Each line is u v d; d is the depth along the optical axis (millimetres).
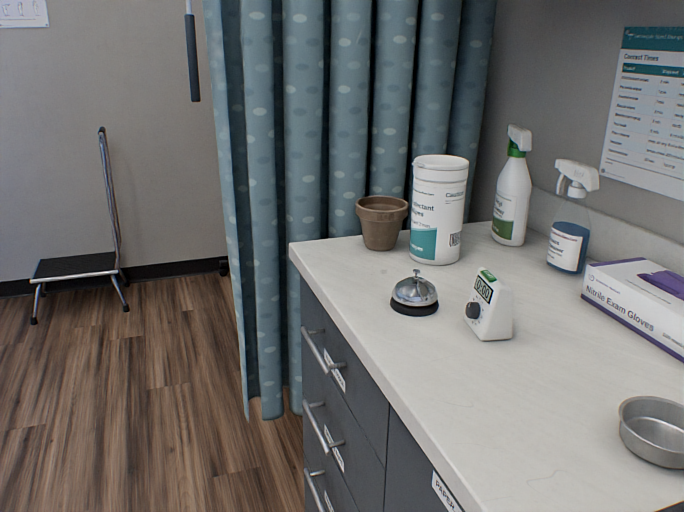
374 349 805
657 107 962
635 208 1043
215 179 3096
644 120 992
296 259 1157
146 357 2422
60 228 2909
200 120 2954
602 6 1057
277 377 1459
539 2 1223
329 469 1184
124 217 3002
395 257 1139
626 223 1050
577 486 559
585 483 563
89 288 3066
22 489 1698
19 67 2580
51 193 2832
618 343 826
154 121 2877
